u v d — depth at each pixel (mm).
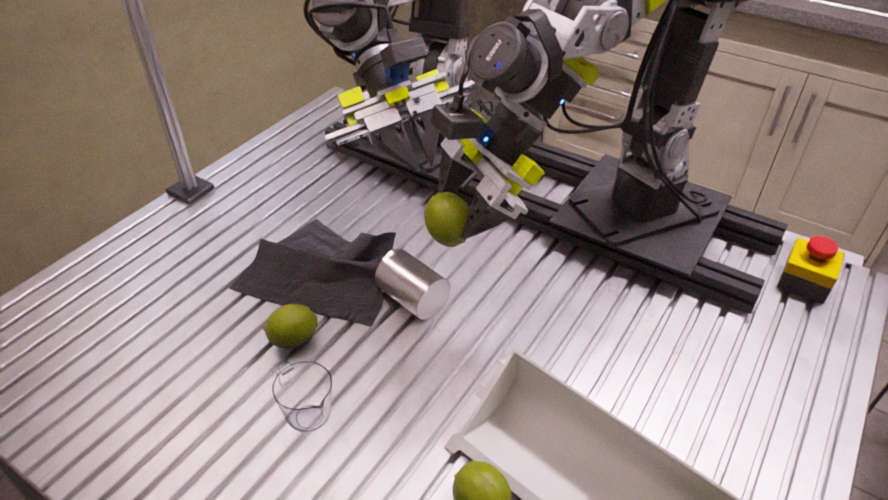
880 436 1862
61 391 871
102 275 1032
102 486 770
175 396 863
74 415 842
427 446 819
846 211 2136
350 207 1168
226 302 988
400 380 882
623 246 1012
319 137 1327
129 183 1808
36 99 1513
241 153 1284
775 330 960
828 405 852
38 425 831
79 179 1679
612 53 2286
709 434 821
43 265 1685
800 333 958
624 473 760
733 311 974
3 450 805
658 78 923
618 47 2261
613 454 768
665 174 959
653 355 913
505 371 804
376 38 844
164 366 900
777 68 2003
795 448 820
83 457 808
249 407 850
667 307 982
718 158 2282
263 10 1973
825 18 1823
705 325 954
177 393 867
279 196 1182
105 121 1678
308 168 1249
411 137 1223
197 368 897
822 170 2106
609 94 2372
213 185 1193
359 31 802
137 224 1132
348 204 1165
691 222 1051
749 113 2135
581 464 782
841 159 2054
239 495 761
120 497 760
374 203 1168
